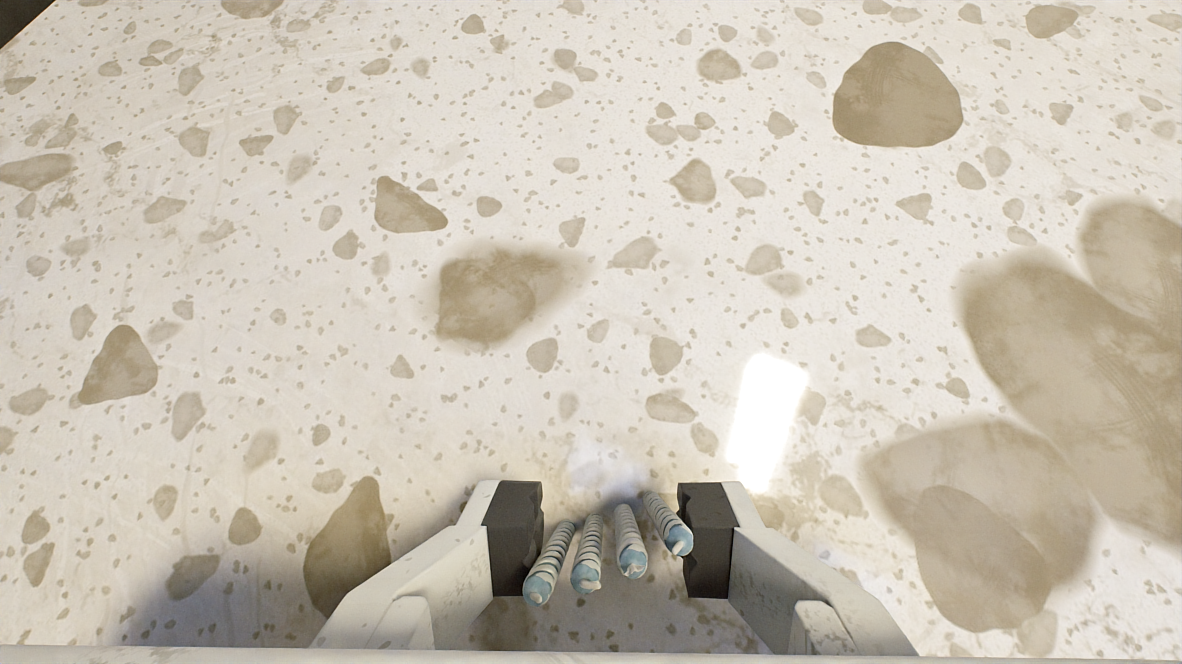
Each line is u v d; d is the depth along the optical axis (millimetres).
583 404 139
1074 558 123
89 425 140
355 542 128
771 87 177
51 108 180
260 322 150
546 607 122
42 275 157
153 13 196
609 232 158
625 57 183
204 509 132
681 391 140
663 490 131
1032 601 120
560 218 160
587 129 172
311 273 155
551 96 177
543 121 174
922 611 120
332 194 165
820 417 136
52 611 124
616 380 141
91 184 168
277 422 139
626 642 119
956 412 136
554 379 142
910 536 126
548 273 153
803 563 69
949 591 121
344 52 187
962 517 127
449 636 74
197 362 146
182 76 184
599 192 163
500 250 156
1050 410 136
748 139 169
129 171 170
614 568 125
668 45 184
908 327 145
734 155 167
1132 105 171
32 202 166
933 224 156
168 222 162
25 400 143
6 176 170
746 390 139
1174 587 121
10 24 1173
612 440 136
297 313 150
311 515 131
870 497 129
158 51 189
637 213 160
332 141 172
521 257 155
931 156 165
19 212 165
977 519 127
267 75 183
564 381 141
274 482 134
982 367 140
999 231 155
